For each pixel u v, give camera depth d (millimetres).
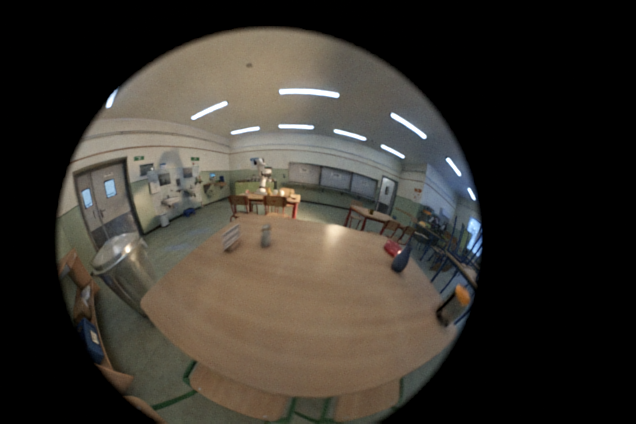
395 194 3129
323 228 634
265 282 304
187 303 219
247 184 4622
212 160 3702
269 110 1910
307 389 80
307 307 235
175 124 1580
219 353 137
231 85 837
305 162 3997
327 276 319
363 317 185
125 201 1333
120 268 335
